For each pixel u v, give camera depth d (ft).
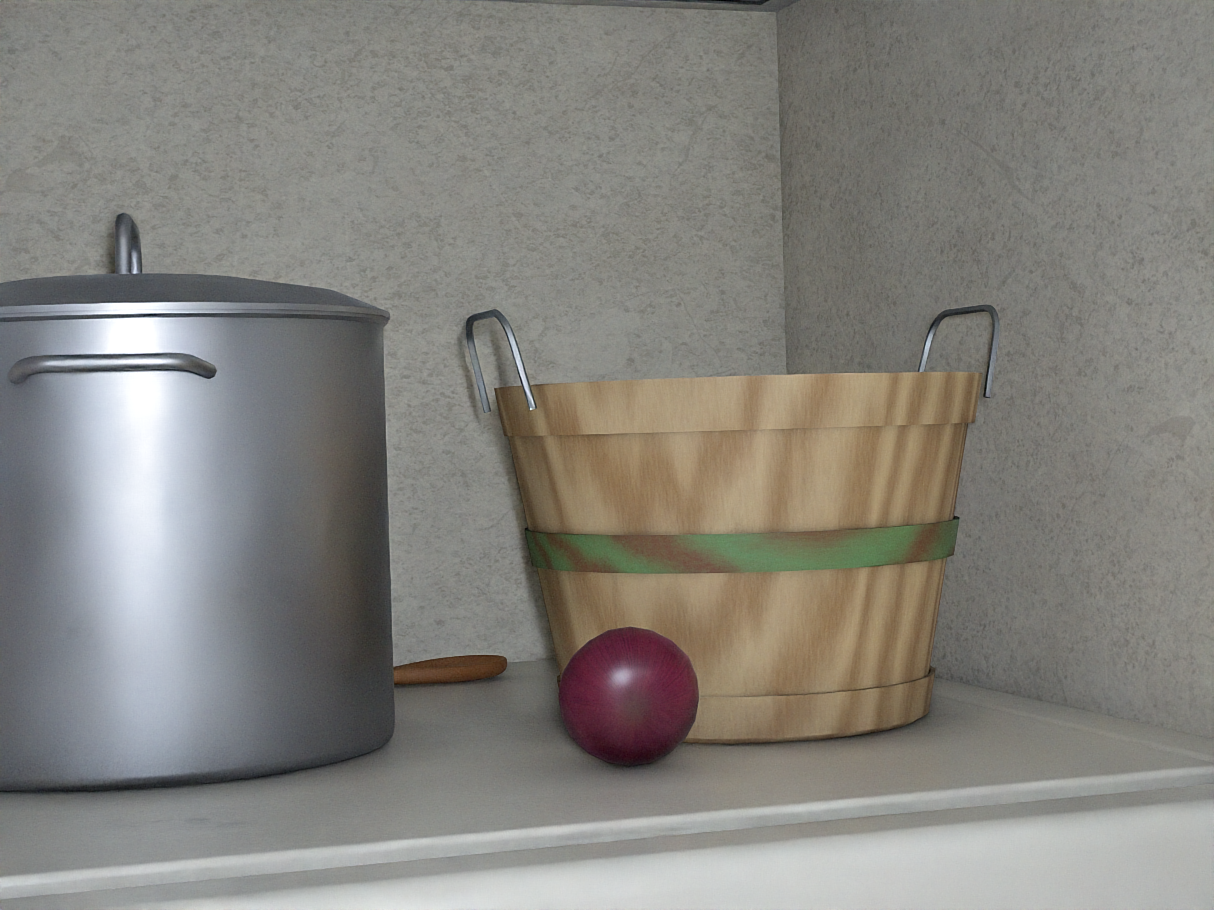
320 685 3.470
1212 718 3.674
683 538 3.542
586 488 3.627
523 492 3.845
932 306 4.614
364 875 2.662
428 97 5.082
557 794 3.171
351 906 2.586
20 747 3.309
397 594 5.059
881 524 3.600
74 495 3.292
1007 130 4.281
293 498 3.432
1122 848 2.923
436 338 5.089
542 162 5.174
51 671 3.298
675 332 5.284
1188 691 3.740
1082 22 4.001
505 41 5.143
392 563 5.055
